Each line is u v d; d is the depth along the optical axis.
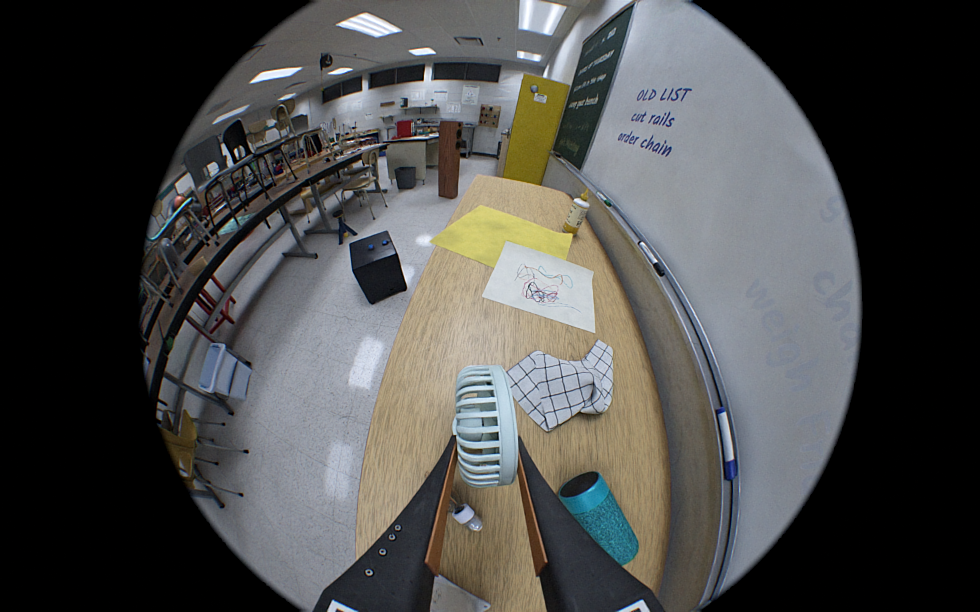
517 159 1.734
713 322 0.240
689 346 0.252
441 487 0.067
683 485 0.188
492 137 4.098
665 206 0.369
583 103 0.799
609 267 0.598
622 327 0.442
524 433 0.272
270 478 0.334
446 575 0.104
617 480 0.225
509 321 0.398
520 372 0.334
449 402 0.284
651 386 0.350
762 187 0.096
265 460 0.382
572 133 1.023
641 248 0.427
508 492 0.210
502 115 3.573
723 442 0.136
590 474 0.209
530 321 0.407
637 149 0.440
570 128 1.056
